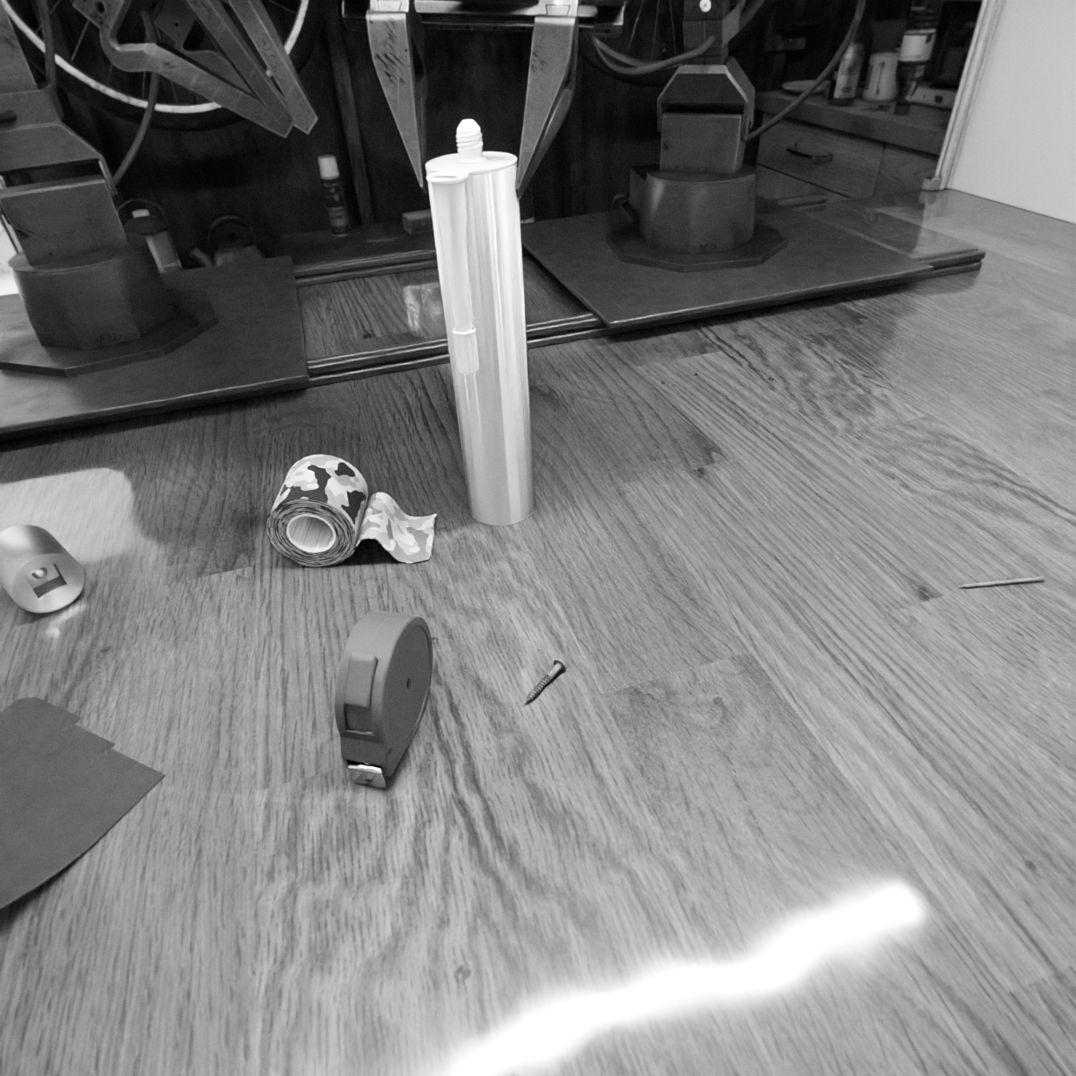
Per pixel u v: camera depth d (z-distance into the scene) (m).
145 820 0.331
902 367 0.652
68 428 0.635
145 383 0.643
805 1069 0.245
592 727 0.360
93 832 0.325
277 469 0.567
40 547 0.435
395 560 0.471
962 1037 0.250
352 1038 0.258
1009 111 1.004
